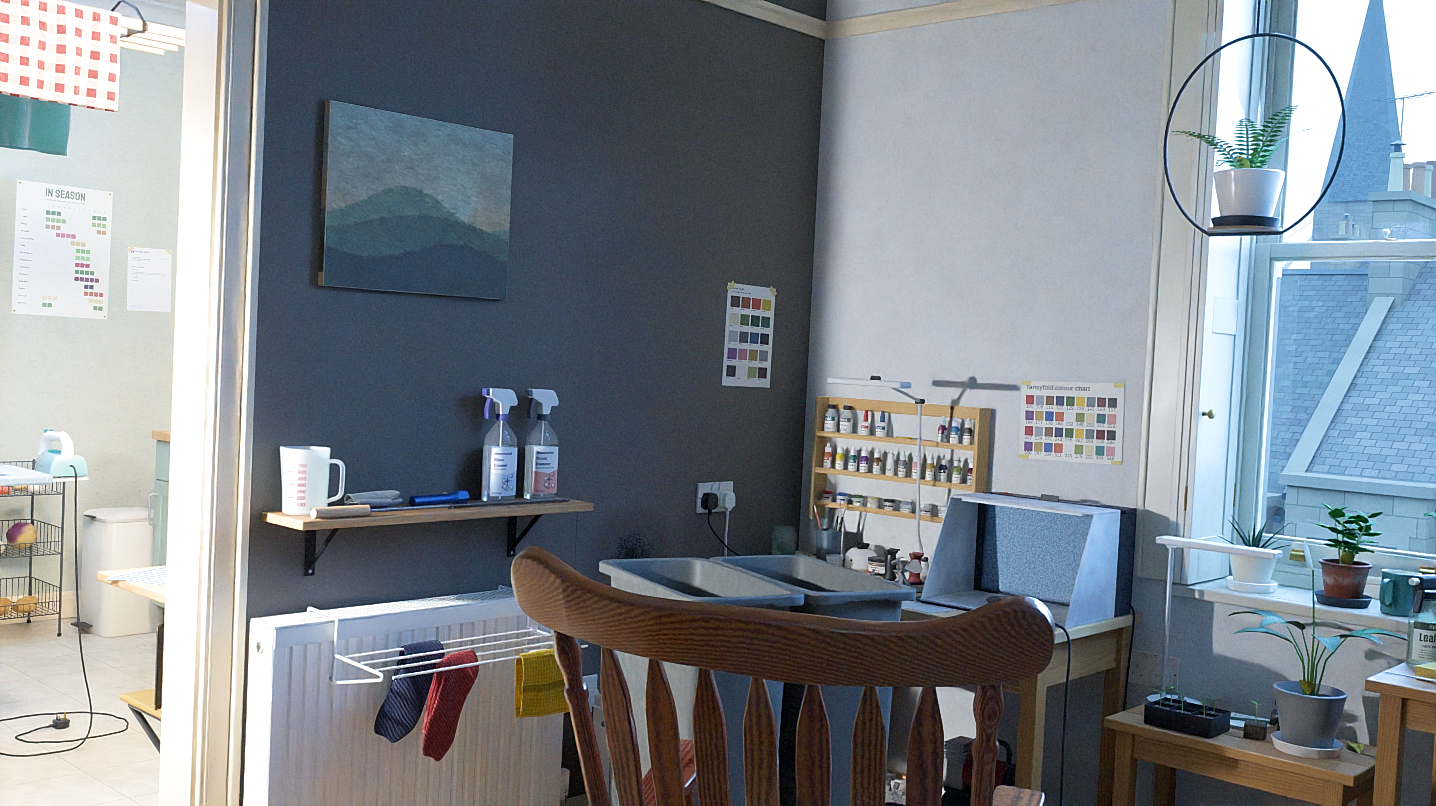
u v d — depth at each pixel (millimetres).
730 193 3924
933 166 3917
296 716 2856
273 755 2822
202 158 2817
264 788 2825
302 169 2936
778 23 4015
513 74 3332
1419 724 2593
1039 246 3683
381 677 2779
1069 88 3626
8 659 5473
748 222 3988
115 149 6333
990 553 3628
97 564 5959
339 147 2972
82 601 6063
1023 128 3719
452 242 3204
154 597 3174
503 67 3309
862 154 4091
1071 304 3617
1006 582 3594
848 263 4124
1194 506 3348
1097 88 3571
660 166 3714
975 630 1635
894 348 4006
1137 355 3490
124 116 6354
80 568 6333
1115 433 3526
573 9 3458
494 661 2938
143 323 6478
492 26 3278
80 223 6237
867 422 4031
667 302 3765
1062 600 3485
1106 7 3555
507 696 3266
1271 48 3538
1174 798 3357
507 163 3307
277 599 2955
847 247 4127
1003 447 3755
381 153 3050
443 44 3179
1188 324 3353
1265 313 3502
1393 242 3294
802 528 4239
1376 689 2622
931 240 3920
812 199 4195
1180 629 3407
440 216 3175
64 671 5329
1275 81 3539
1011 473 3737
